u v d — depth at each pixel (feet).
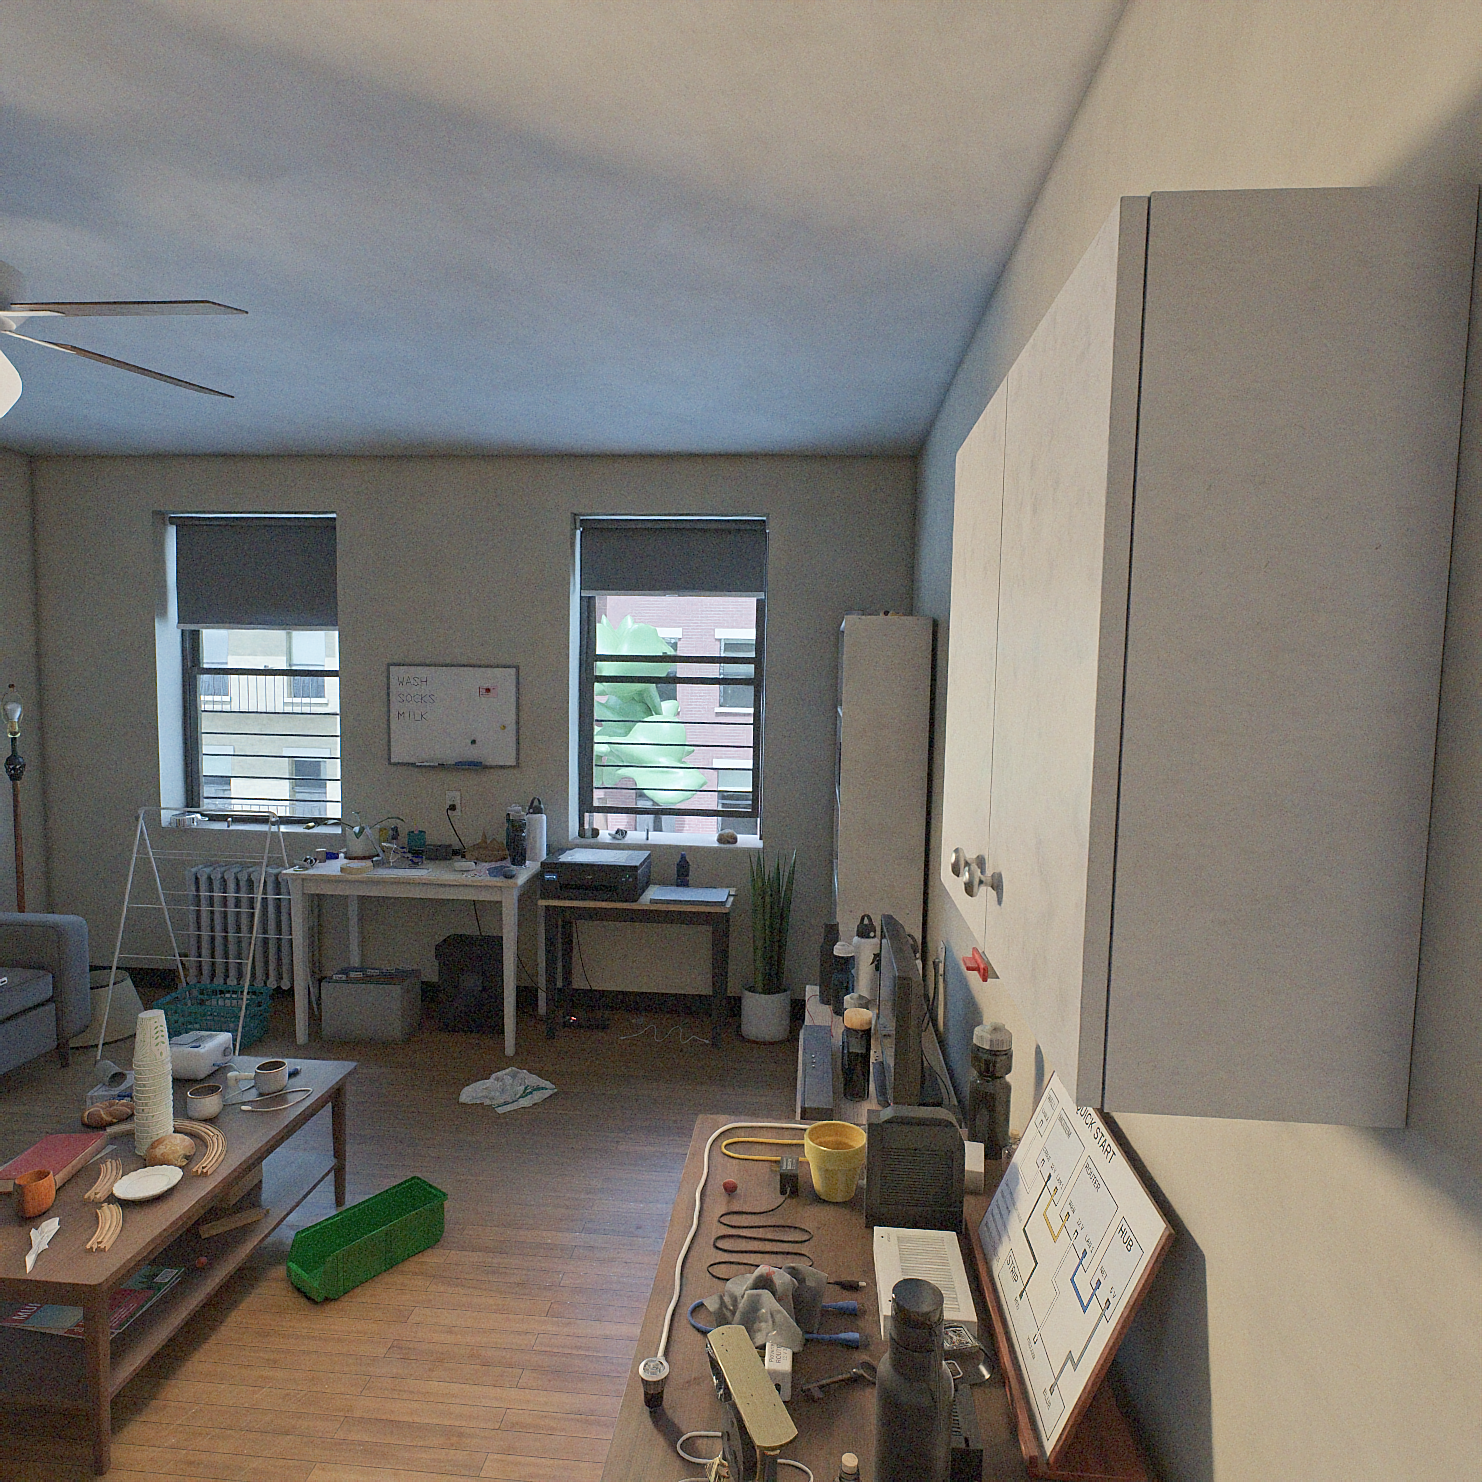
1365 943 2.044
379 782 14.197
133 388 10.602
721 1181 5.120
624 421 11.623
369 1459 6.106
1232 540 2.002
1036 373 2.714
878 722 10.527
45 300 8.035
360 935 14.194
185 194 6.158
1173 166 3.624
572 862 12.764
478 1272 8.006
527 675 13.873
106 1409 5.946
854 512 13.287
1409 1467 2.032
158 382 10.354
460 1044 12.807
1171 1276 3.367
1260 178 2.889
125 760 14.518
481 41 4.592
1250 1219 2.783
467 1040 12.948
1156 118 3.827
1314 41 2.586
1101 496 2.053
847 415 11.160
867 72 4.774
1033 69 4.725
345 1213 8.187
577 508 13.616
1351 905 2.040
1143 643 2.034
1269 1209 2.671
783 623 13.494
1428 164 2.079
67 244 6.937
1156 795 2.057
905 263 6.990
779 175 5.782
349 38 4.588
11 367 5.830
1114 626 2.041
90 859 14.697
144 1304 6.785
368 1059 12.266
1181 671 2.032
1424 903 2.029
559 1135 10.372
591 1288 7.828
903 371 9.493
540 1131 10.453
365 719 14.138
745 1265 4.402
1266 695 2.021
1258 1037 2.079
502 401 10.844
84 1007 11.840
